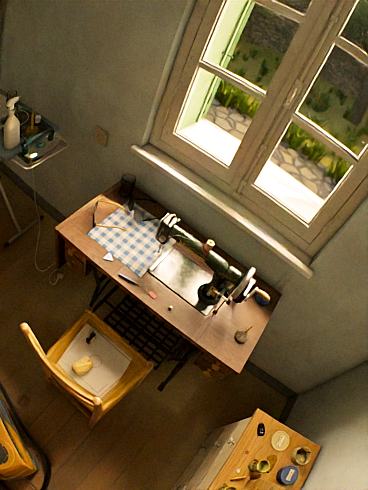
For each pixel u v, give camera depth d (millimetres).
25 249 2022
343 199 1108
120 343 1415
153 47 1078
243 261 1493
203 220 1482
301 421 1572
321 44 806
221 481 1008
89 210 1406
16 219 2130
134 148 1406
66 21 1171
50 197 2114
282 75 962
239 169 1282
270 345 1740
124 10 1017
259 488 934
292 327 1563
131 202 1445
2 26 1375
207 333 1234
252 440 1147
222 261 1182
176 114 1293
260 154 1191
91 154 1631
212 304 1305
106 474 1378
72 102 1478
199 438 1658
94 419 1299
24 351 1641
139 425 1612
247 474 1048
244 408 1847
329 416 1348
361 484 758
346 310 1311
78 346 1344
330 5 694
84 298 1969
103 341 1397
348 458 955
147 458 1504
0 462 947
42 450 1314
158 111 1330
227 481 1013
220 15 930
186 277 1353
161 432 1622
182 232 1206
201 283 1358
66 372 1255
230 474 1035
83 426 1509
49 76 1448
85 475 1337
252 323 1322
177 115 1294
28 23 1276
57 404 1533
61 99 1505
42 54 1374
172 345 1863
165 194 1516
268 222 1367
